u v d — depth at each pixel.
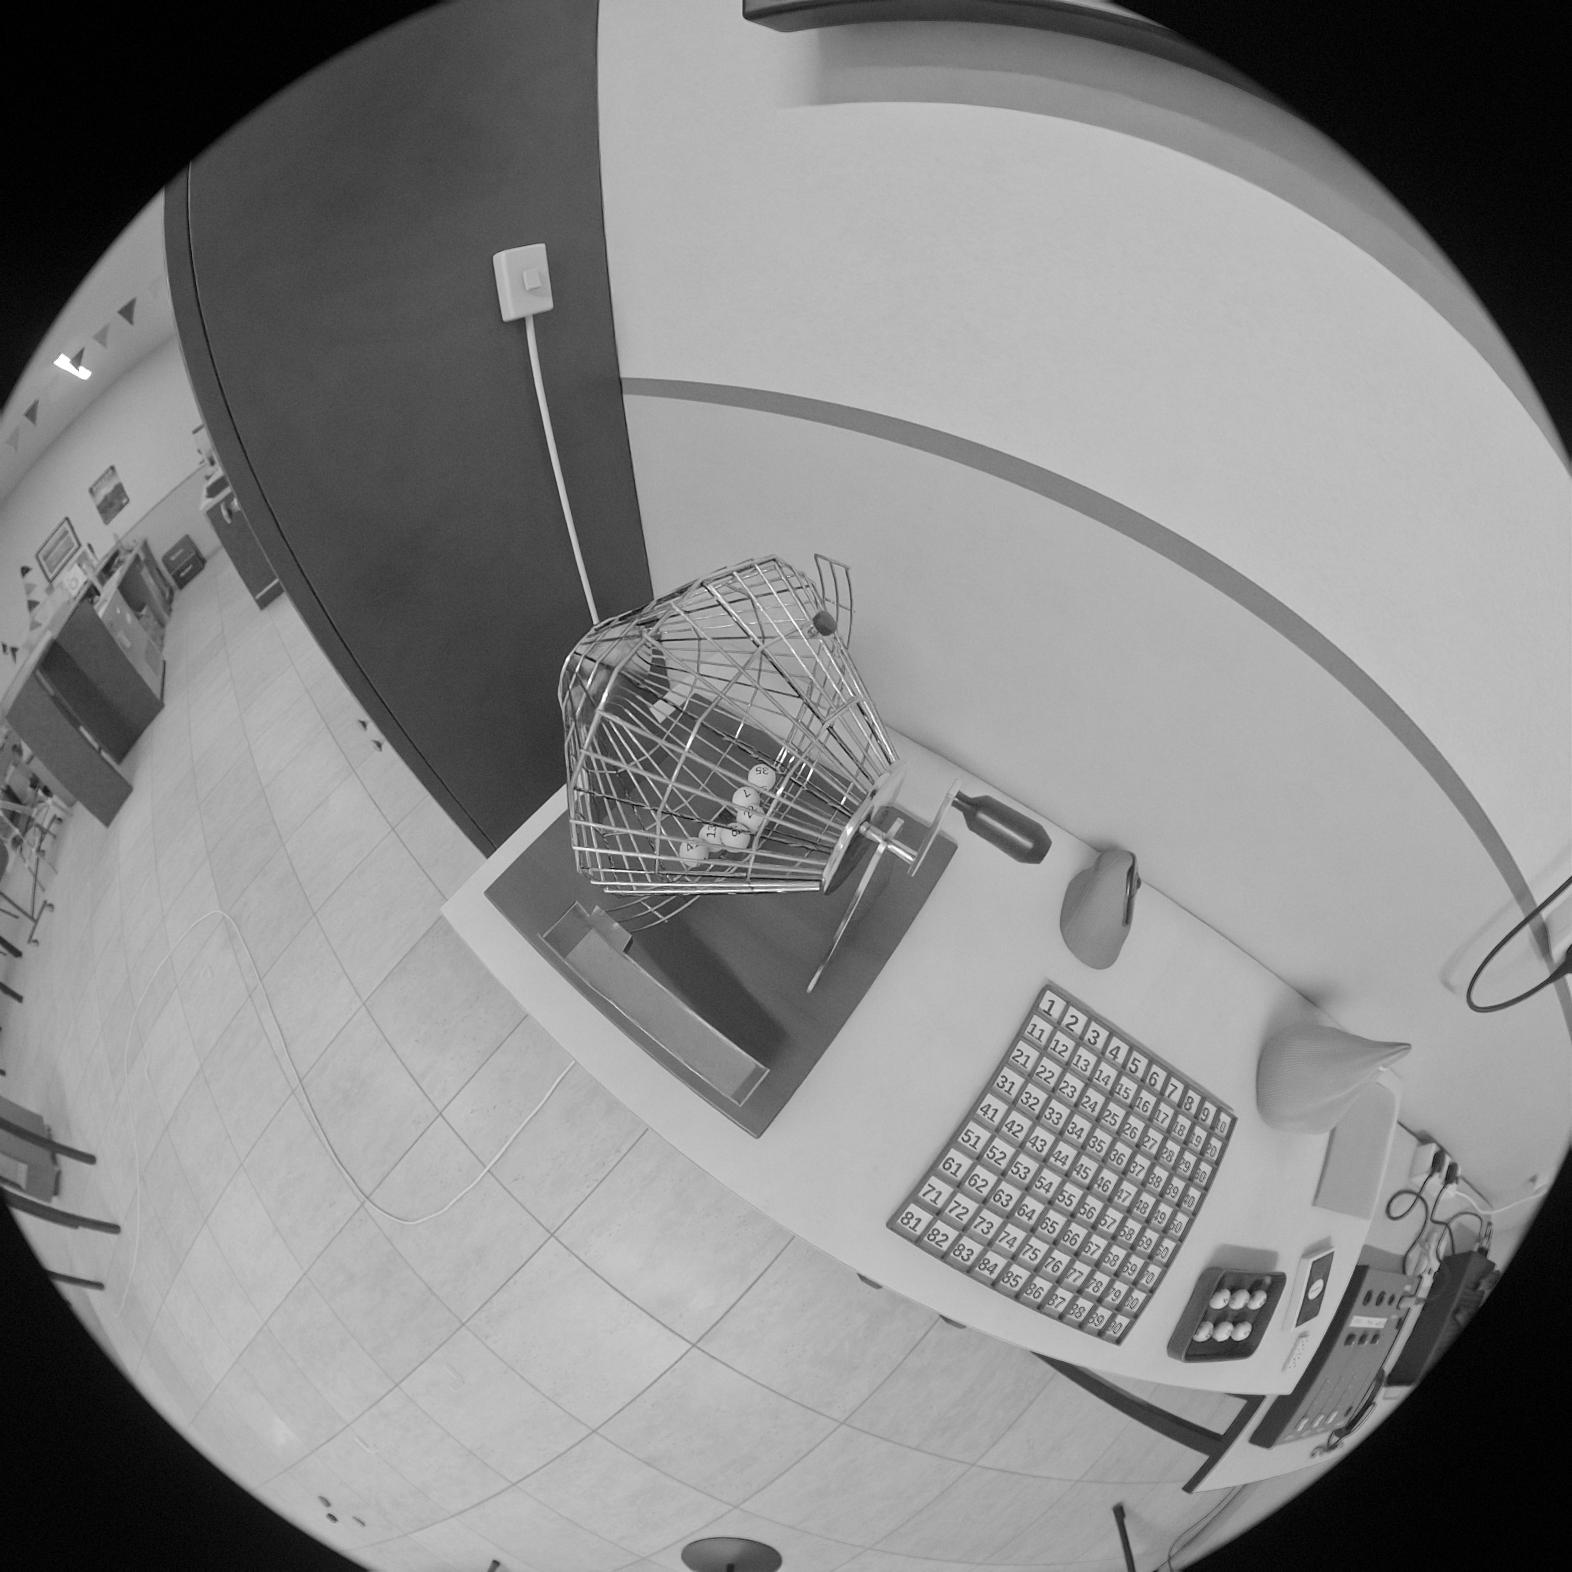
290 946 1.158
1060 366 0.221
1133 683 0.348
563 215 0.234
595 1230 0.860
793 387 0.343
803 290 0.268
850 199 0.190
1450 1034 0.197
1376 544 0.142
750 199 0.214
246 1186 0.708
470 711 0.515
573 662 0.327
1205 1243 0.254
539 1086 1.036
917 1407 0.600
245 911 1.201
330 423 0.227
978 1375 0.636
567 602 0.551
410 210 0.140
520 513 0.432
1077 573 0.321
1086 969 0.418
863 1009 0.406
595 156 0.196
